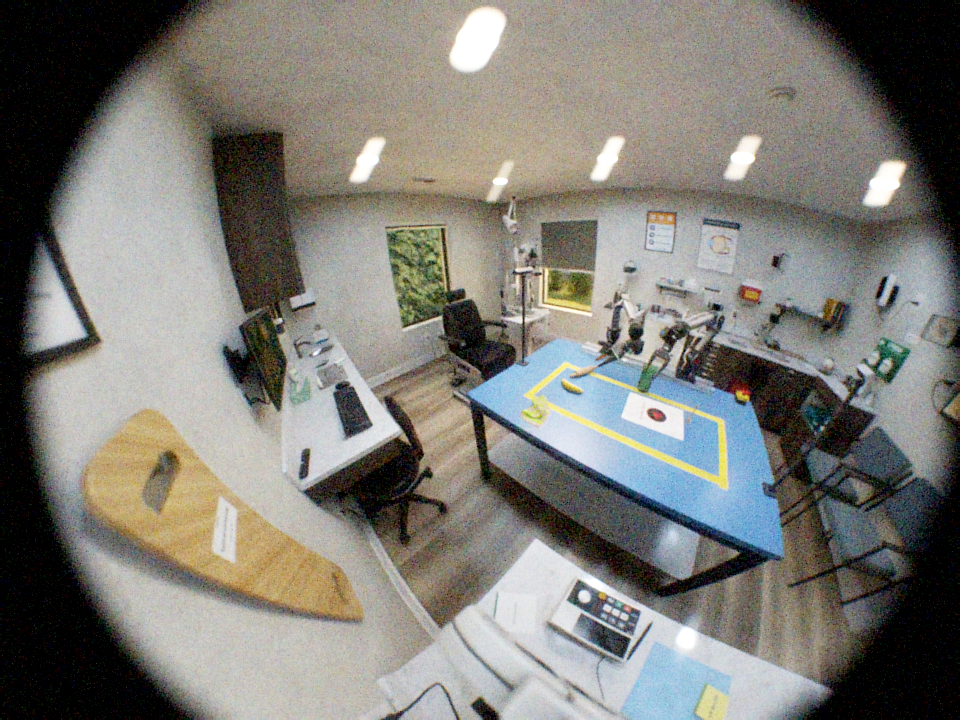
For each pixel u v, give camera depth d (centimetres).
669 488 54.3
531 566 47.6
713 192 130.3
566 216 265.8
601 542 98.6
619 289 258.9
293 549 28.6
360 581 49.0
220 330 41.1
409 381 277.5
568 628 28.4
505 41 32.6
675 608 51.7
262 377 48.7
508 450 147.4
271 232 64.9
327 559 42.2
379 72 39.1
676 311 210.2
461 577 87.3
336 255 186.7
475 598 76.7
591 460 71.0
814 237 68.8
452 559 96.9
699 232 160.9
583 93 58.8
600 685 15.5
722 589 48.5
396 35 24.4
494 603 38.3
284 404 84.8
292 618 14.9
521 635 30.1
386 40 25.3
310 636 14.6
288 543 28.4
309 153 77.7
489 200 301.6
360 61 30.8
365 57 29.7
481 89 60.6
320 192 141.4
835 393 55.4
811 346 99.3
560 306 344.7
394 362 284.1
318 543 44.4
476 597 77.2
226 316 47.1
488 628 15.0
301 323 180.1
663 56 24.9
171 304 18.6
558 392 109.8
